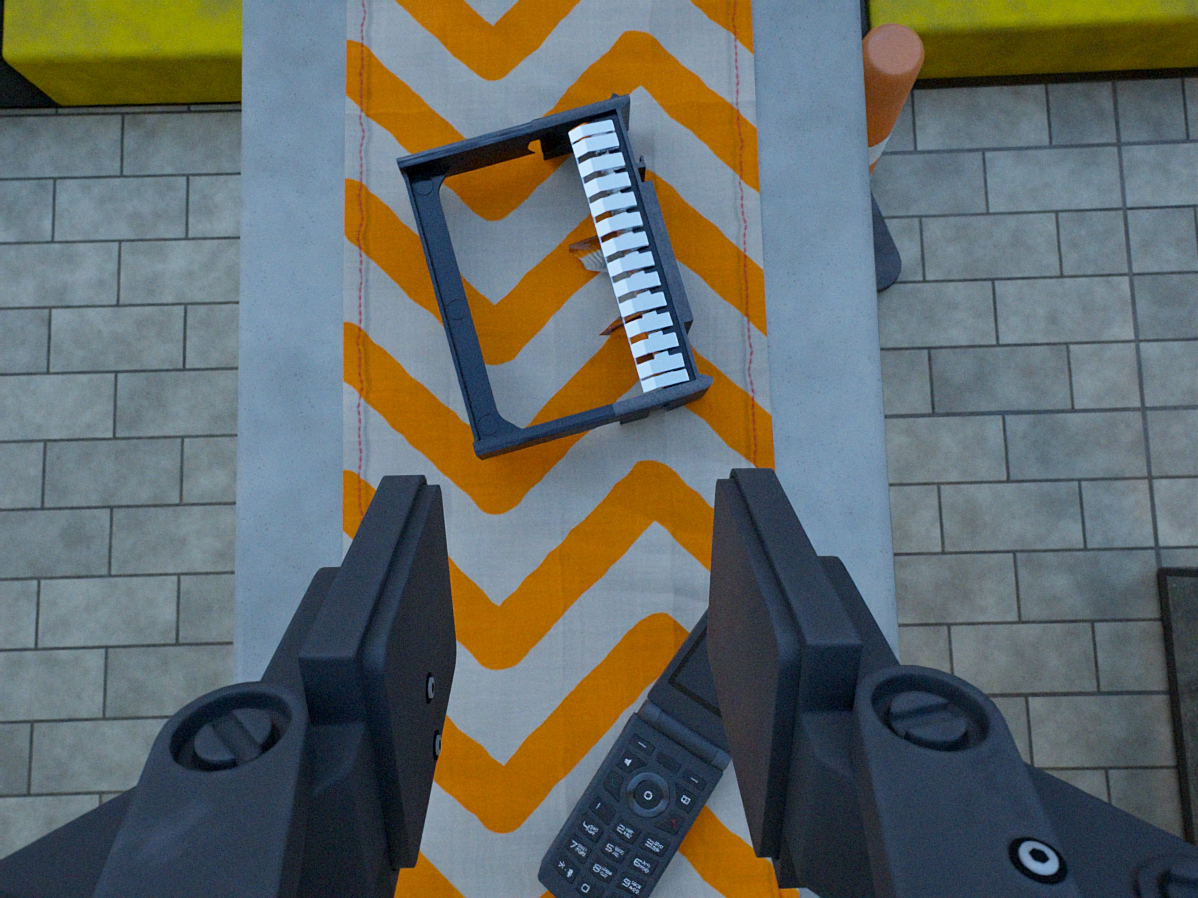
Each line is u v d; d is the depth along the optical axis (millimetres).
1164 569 1151
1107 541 1181
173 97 1244
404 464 298
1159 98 1248
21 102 1250
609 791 278
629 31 314
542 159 309
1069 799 69
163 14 1149
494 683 290
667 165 308
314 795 70
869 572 293
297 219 309
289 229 309
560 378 301
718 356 301
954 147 1244
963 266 1225
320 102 314
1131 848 64
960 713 73
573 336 302
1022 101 1250
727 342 301
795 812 80
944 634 1171
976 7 1134
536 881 283
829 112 311
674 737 277
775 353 302
